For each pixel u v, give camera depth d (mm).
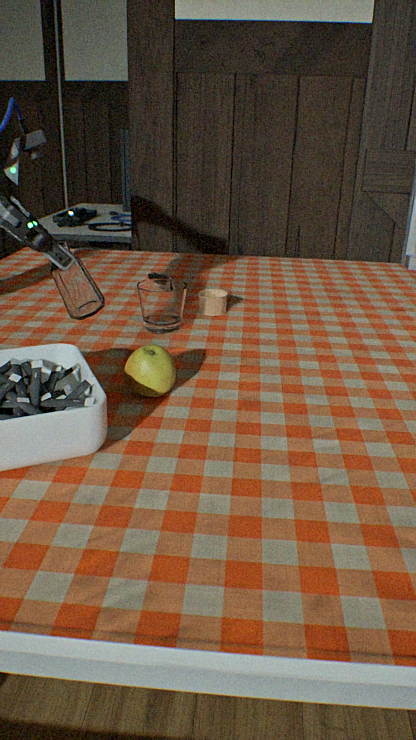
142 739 1103
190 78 1619
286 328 1005
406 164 1590
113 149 3764
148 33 1572
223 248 1807
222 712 1163
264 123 1644
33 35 3531
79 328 975
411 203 1470
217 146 1686
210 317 1051
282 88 1601
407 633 392
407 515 517
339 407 720
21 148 646
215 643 382
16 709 1152
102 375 793
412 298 1217
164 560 456
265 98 1617
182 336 951
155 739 1104
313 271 1426
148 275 1261
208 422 674
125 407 705
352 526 501
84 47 3529
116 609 407
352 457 609
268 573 445
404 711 1170
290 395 749
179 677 402
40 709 1154
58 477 560
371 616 406
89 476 563
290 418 689
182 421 675
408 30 1472
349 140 1638
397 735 1120
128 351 881
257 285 1279
